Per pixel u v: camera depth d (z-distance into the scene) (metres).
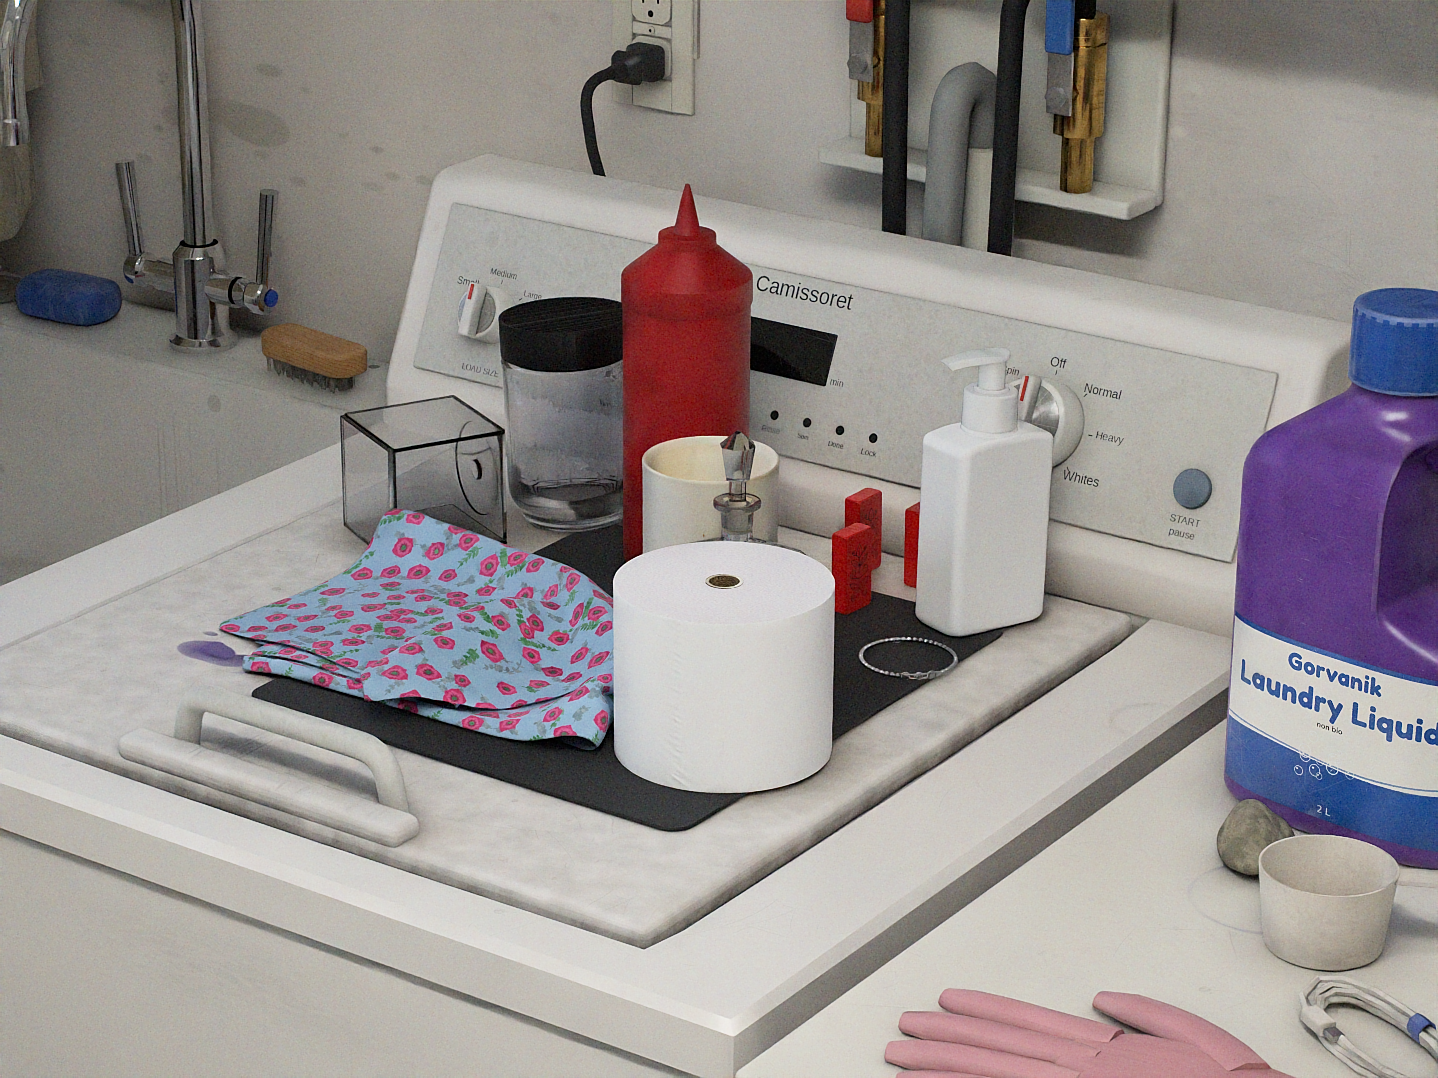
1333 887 1.802
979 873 1.881
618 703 1.946
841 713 2.019
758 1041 1.726
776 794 1.927
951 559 2.102
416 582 2.178
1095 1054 1.649
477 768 1.948
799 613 1.899
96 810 1.926
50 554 2.881
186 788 1.944
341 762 1.961
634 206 2.396
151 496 2.799
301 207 2.793
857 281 2.292
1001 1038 1.667
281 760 1.963
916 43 2.409
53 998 1.998
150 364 2.769
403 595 2.157
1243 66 2.287
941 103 2.322
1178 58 2.312
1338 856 1.798
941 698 2.047
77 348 2.807
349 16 2.707
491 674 2.026
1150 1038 1.667
